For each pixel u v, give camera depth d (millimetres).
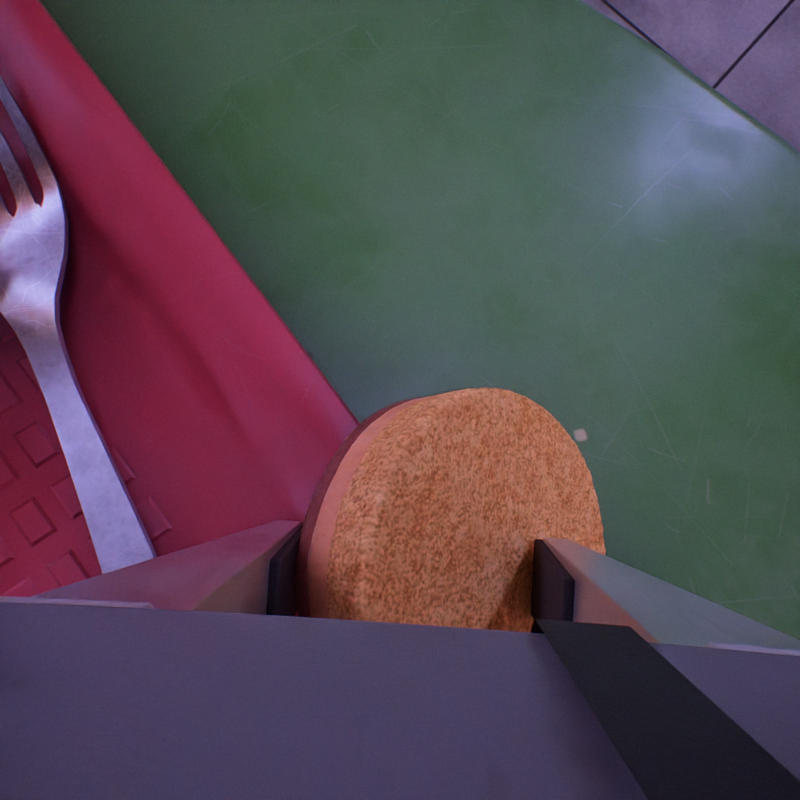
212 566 103
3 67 185
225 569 101
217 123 204
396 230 204
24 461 176
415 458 130
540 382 200
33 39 178
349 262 201
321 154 206
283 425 173
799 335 211
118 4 208
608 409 201
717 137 221
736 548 197
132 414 181
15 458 176
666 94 222
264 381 171
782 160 221
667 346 206
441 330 200
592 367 202
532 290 205
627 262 210
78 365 182
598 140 216
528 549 152
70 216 188
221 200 200
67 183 187
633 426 200
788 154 222
